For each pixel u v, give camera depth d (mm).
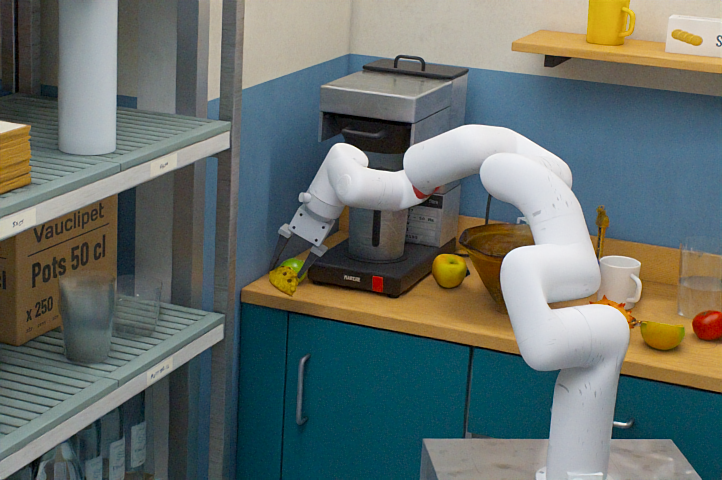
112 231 2719
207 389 2926
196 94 2685
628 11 2919
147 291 2834
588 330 2268
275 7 2930
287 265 2997
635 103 3081
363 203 2674
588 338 2266
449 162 2508
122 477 2684
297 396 2957
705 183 3063
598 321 2282
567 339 2249
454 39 3205
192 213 2749
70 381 2381
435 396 2876
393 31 3257
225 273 2701
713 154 3042
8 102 2703
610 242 3162
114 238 2729
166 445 2904
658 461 2501
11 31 2761
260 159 2979
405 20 3240
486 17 3165
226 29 2581
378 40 3276
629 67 3068
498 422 2835
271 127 3002
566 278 2296
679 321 2910
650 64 2848
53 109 2651
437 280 3034
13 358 2465
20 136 2111
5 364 2438
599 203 3164
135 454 2733
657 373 2676
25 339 2529
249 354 3024
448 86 3024
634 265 2986
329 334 2937
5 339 2519
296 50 3053
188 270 2782
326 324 2935
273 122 3007
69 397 2320
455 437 2880
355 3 3277
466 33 3191
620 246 3156
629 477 2436
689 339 2813
